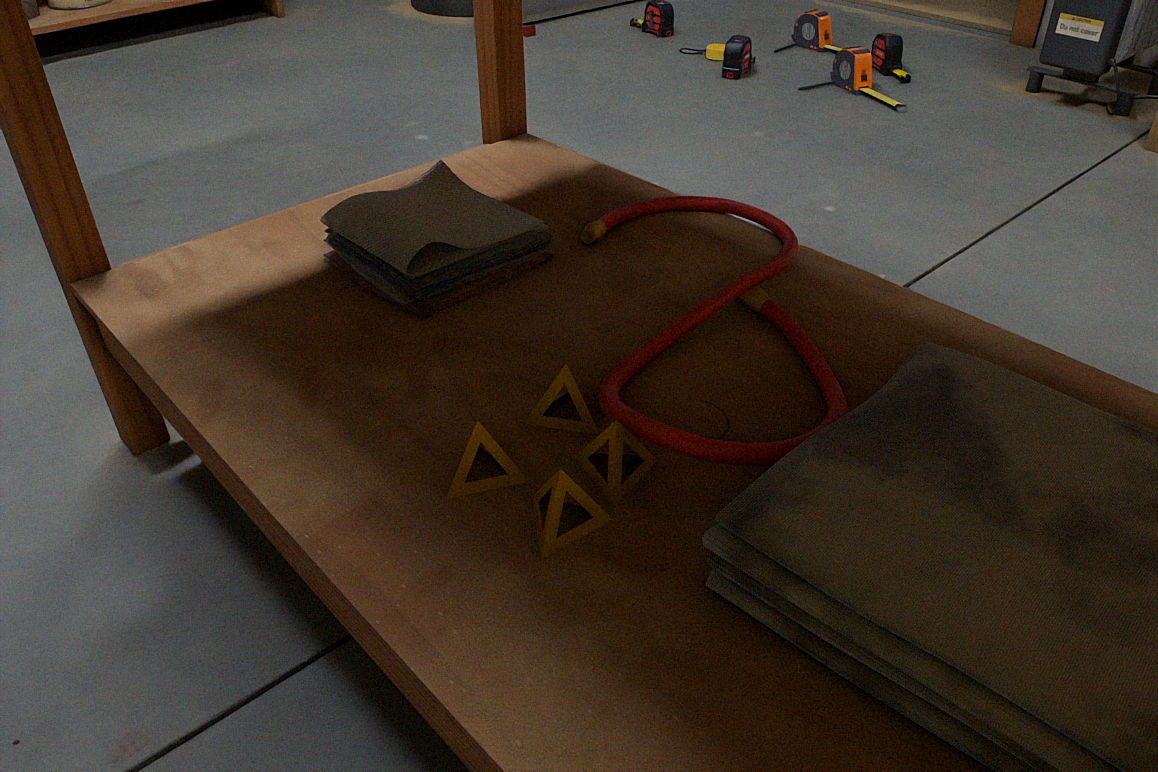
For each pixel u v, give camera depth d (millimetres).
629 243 906
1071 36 1785
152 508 917
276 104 1945
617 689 483
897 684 461
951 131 1781
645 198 994
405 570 553
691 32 2390
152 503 924
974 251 1362
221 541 879
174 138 1787
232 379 720
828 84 2008
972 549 489
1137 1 1774
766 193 1537
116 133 1818
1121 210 1482
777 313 764
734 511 510
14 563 855
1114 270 1313
